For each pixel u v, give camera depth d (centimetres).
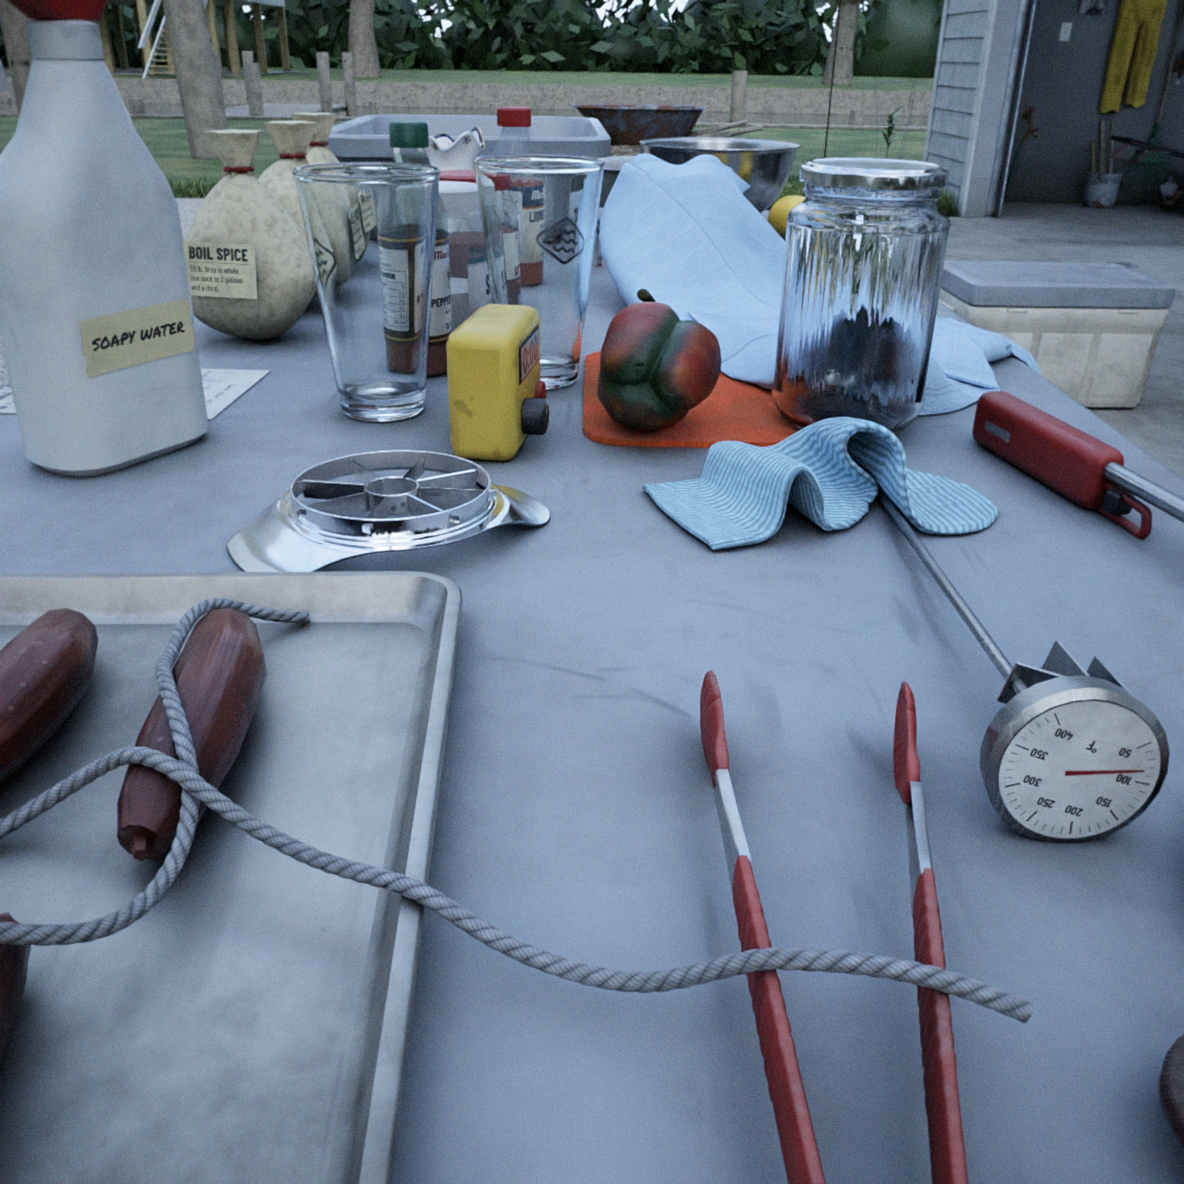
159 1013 27.2
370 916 30.4
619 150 756.8
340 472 57.4
